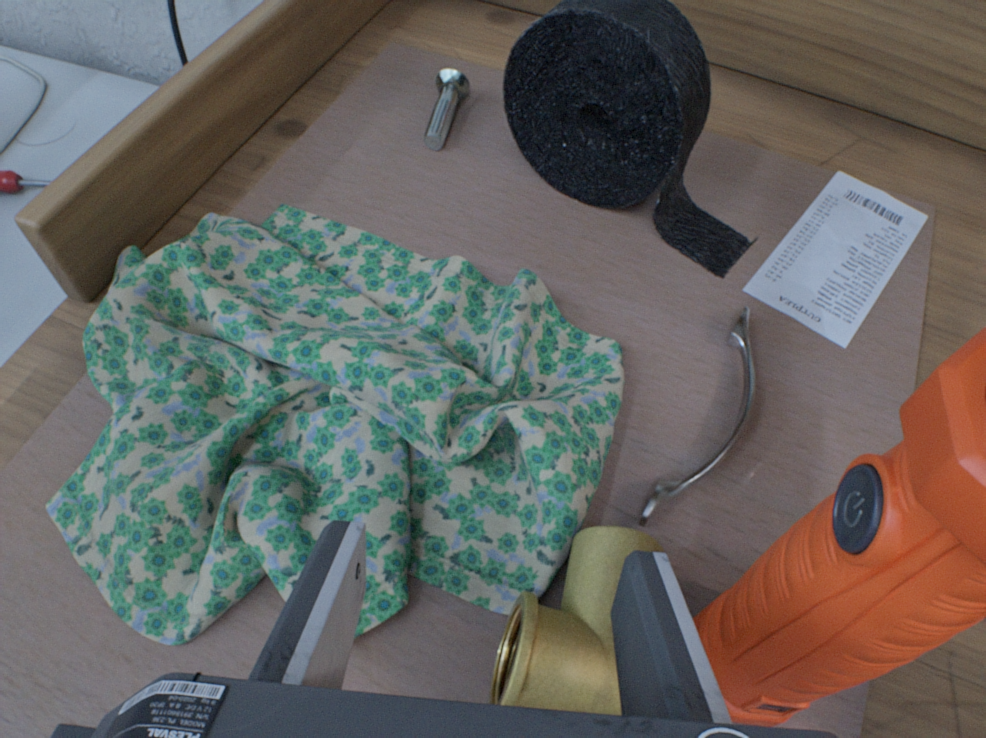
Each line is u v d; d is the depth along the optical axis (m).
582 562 0.234
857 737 0.237
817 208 0.366
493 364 0.290
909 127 0.411
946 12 0.352
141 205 0.323
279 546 0.238
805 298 0.333
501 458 0.281
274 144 0.377
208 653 0.243
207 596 0.238
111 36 0.643
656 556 0.147
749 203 0.366
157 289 0.283
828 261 0.346
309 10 0.380
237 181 0.362
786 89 0.423
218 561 0.237
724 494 0.281
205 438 0.269
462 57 0.424
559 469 0.253
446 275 0.317
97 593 0.251
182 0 0.577
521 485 0.273
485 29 0.441
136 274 0.280
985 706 0.244
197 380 0.281
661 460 0.287
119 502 0.250
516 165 0.373
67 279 0.302
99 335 0.282
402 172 0.367
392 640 0.248
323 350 0.266
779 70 0.417
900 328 0.328
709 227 0.354
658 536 0.271
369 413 0.274
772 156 0.387
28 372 0.299
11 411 0.289
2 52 0.690
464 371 0.262
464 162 0.373
